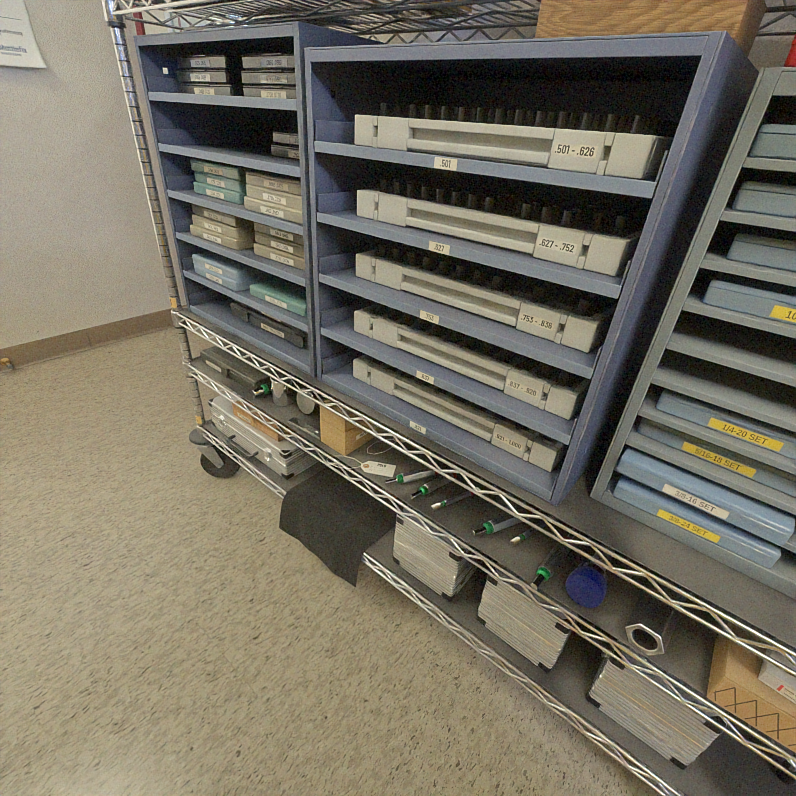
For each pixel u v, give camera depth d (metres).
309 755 0.850
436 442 0.750
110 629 1.028
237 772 0.822
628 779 0.851
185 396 1.869
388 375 0.825
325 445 0.966
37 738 0.846
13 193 1.746
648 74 0.605
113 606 1.075
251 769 0.827
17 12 1.571
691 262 0.473
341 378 0.883
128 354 2.146
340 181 0.754
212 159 0.852
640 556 0.575
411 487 0.872
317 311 0.821
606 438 0.767
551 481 0.663
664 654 0.621
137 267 2.195
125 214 2.068
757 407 0.496
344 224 0.698
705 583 0.546
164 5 0.732
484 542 0.768
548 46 0.436
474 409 0.744
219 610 1.084
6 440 1.561
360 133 0.662
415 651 1.030
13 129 1.678
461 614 0.887
